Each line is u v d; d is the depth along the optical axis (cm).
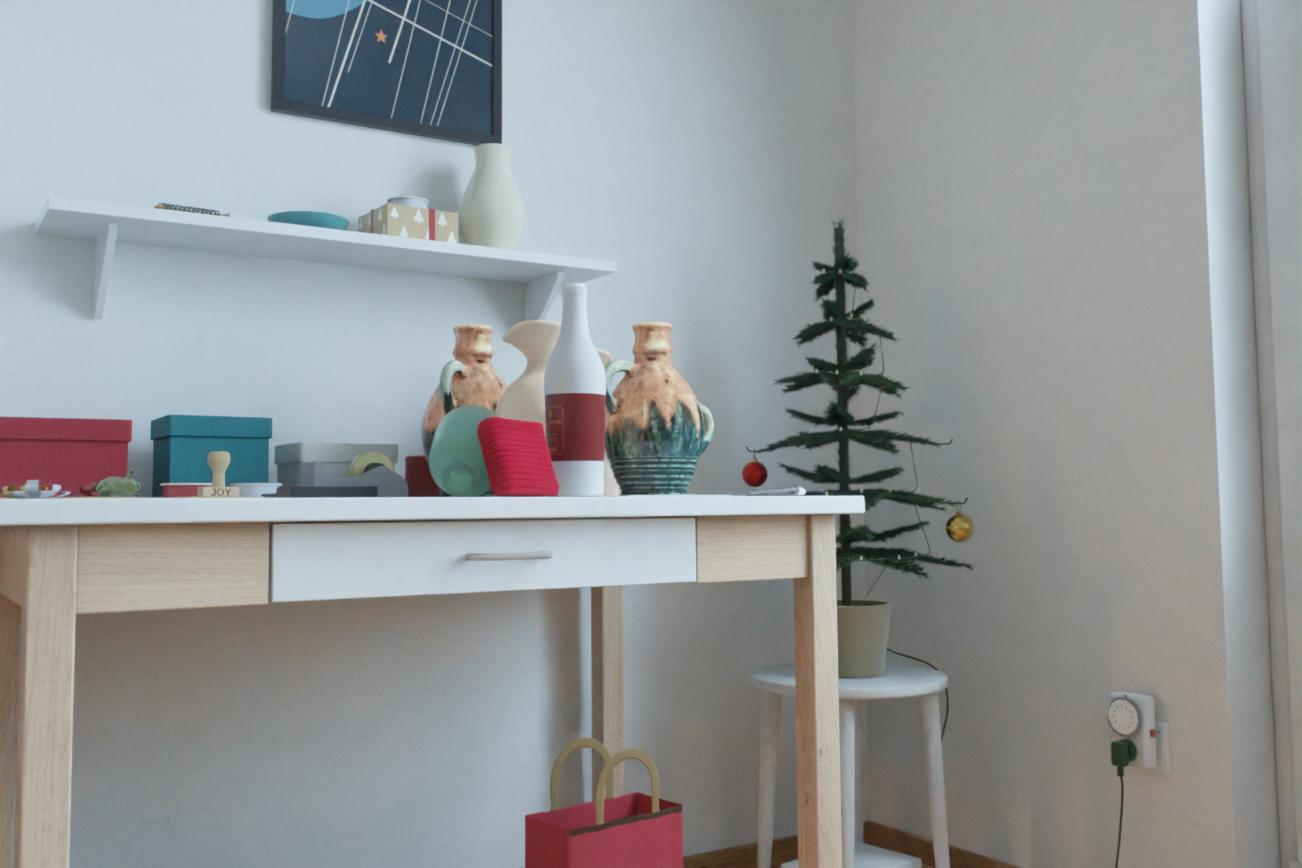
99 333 187.6
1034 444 229.3
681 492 188.0
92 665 183.9
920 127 257.6
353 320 209.4
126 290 190.1
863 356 223.9
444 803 212.2
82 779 182.1
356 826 203.7
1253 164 206.7
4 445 162.2
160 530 126.3
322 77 207.8
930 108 255.3
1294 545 196.4
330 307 207.4
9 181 182.3
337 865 201.6
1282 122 200.4
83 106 188.6
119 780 184.8
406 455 212.9
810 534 172.0
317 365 205.5
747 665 249.0
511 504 143.8
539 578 149.1
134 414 189.5
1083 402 220.2
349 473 179.9
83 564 122.2
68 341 185.2
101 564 123.1
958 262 247.1
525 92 230.5
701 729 241.9
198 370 195.1
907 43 261.7
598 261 215.5
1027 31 233.9
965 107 246.9
